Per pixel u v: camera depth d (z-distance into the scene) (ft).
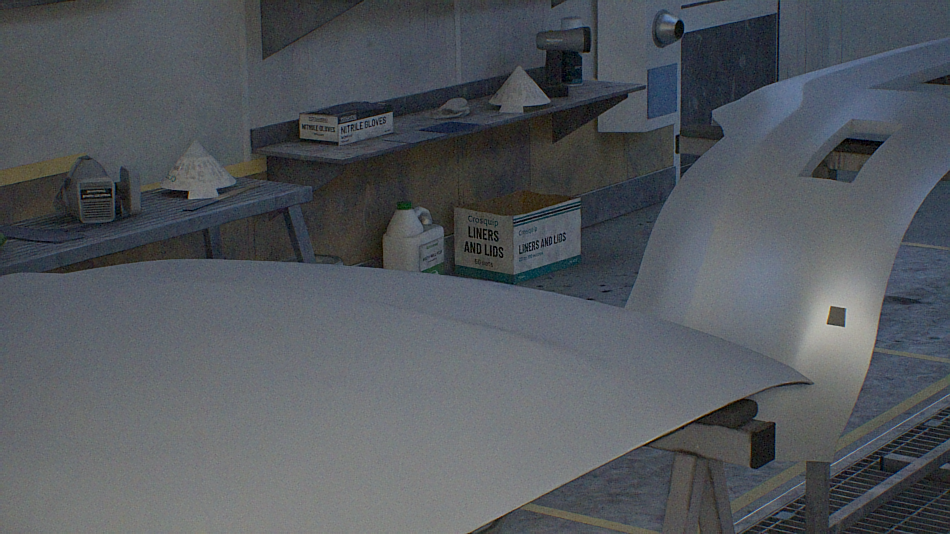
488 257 19.846
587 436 6.153
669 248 10.130
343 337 6.802
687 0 24.420
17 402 6.165
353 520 5.465
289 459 5.740
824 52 26.247
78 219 14.904
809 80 11.143
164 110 16.780
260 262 8.973
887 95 10.833
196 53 17.001
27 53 15.530
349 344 6.718
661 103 22.124
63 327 7.039
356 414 6.064
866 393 16.093
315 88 18.274
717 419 7.155
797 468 14.398
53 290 7.812
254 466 5.683
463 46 19.983
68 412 6.056
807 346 9.631
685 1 24.386
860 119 10.416
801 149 10.197
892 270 19.985
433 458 5.846
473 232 19.907
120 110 16.381
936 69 11.761
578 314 7.647
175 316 7.125
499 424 6.129
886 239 9.690
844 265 9.646
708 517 7.459
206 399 6.143
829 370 9.635
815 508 11.211
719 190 10.105
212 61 17.167
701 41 24.797
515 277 19.714
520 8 20.684
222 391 6.213
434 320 7.088
